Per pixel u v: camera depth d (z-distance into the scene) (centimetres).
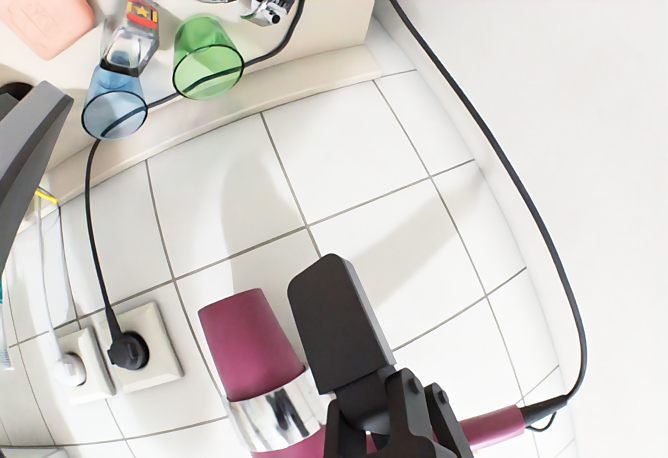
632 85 12.4
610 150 16.6
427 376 27.5
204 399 24.5
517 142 26.9
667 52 8.4
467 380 27.6
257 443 15.7
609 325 20.2
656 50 9.2
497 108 27.6
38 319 23.3
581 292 23.7
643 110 12.3
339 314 7.9
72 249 26.5
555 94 19.9
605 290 20.4
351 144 33.6
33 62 14.4
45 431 18.6
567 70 17.6
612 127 15.7
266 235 29.8
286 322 27.8
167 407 23.6
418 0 30.1
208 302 27.4
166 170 30.5
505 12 20.3
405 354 28.0
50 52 13.6
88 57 18.6
